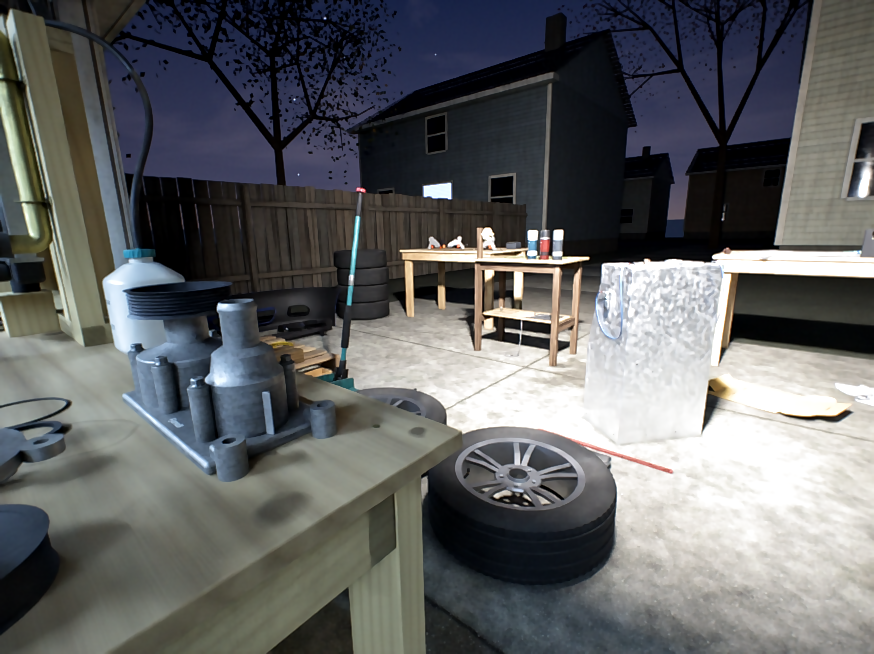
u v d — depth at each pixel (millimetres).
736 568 1220
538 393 2559
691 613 1081
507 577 1163
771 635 1018
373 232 8469
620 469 1733
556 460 1527
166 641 216
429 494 1367
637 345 1833
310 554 320
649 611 1088
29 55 651
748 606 1097
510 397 2505
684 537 1346
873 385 2583
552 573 1144
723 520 1421
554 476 1397
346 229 7942
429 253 4521
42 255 1268
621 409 1892
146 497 313
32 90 658
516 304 4661
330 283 7818
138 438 405
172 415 427
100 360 667
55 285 1300
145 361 440
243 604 281
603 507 1203
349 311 2454
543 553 1131
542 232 2924
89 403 494
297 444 387
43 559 234
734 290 3332
